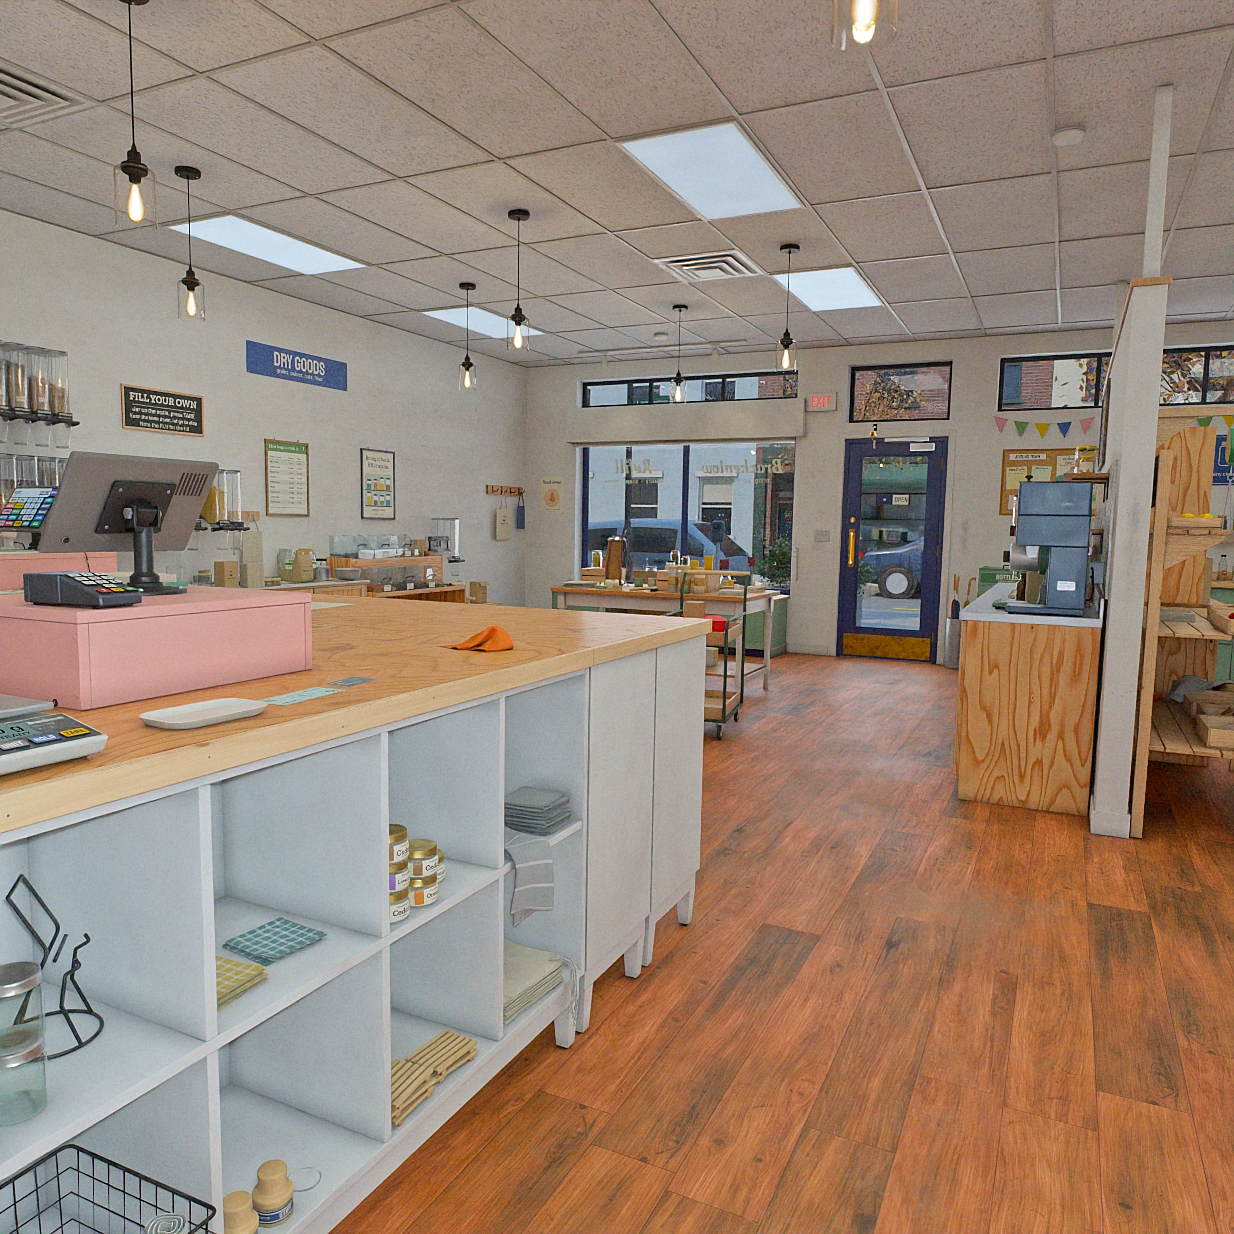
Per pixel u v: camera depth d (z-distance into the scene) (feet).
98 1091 3.753
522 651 6.946
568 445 34.234
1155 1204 5.826
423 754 6.444
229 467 22.743
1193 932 9.822
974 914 10.198
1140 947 9.448
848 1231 5.566
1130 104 12.522
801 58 11.475
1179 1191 5.944
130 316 20.119
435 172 15.376
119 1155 4.477
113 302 19.745
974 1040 7.677
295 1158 5.172
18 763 3.387
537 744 7.427
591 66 11.753
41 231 18.285
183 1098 4.226
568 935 7.453
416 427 29.117
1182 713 14.993
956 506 28.473
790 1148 6.305
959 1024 7.923
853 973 8.803
